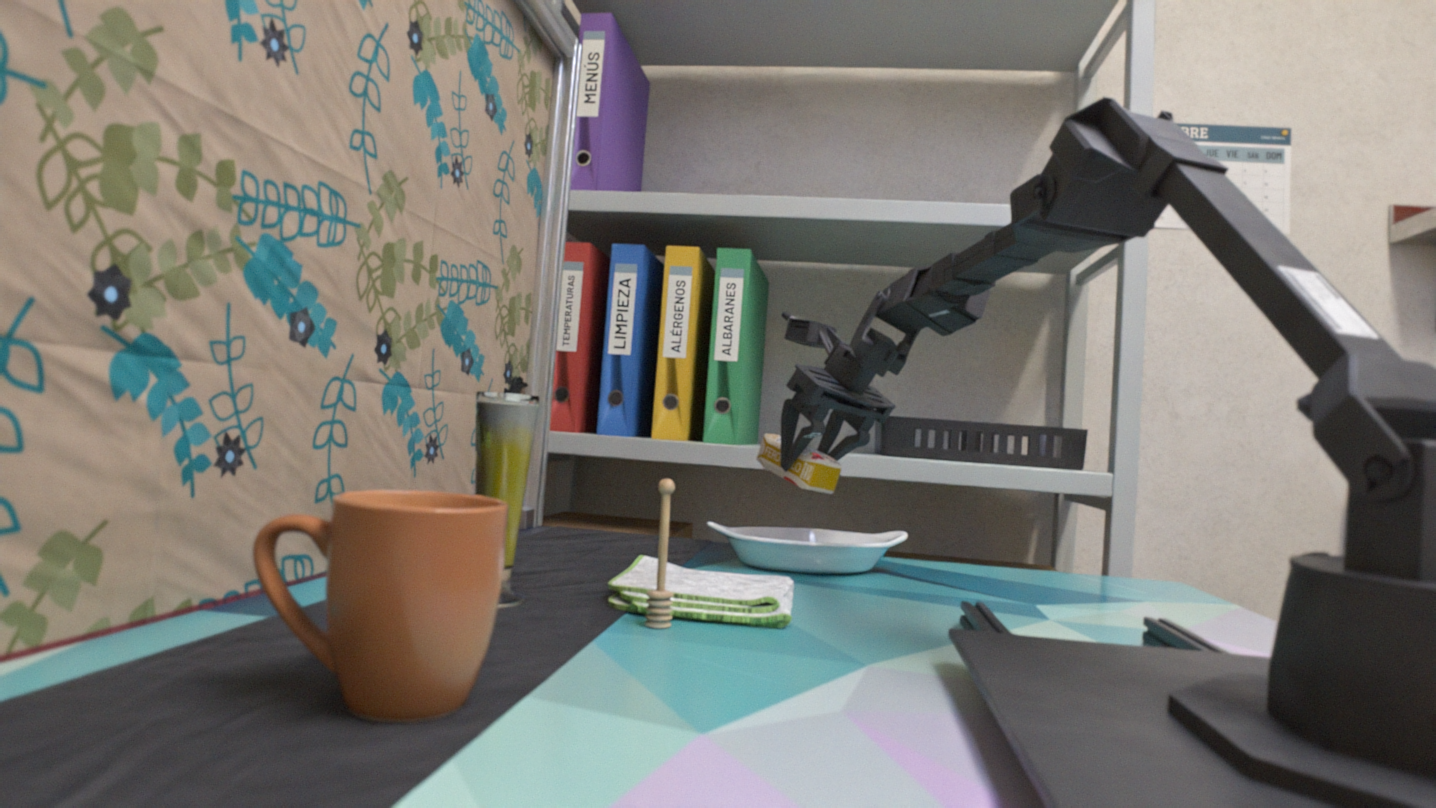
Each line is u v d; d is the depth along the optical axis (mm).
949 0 1357
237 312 570
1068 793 296
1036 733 359
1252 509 1523
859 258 1556
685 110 1724
